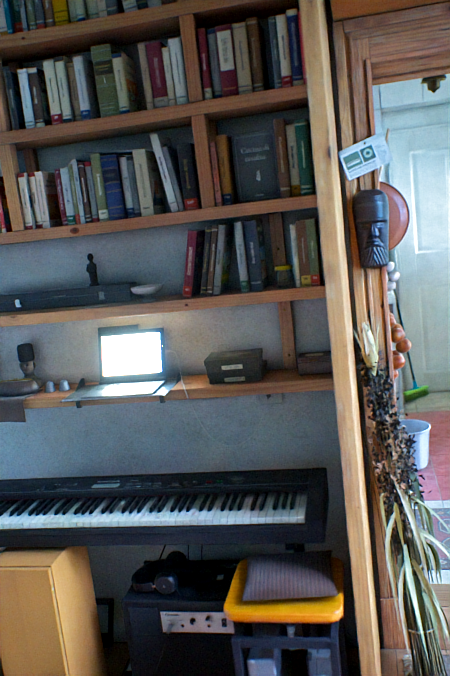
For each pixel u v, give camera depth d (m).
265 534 1.998
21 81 2.170
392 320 2.714
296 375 2.235
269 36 2.168
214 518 2.038
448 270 5.349
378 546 2.397
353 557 1.836
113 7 2.067
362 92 2.127
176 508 2.142
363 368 2.207
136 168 2.148
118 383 2.394
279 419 2.410
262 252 2.213
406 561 2.131
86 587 2.298
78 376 2.533
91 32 2.079
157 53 2.069
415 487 2.180
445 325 5.439
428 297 5.423
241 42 2.018
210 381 2.257
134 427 2.528
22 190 2.237
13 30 2.151
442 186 5.241
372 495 2.365
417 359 5.531
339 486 2.414
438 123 5.172
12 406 2.364
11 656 2.141
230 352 2.316
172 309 2.199
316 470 2.219
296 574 1.916
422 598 2.150
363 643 1.879
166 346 2.441
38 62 2.332
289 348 2.324
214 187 2.123
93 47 2.104
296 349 2.348
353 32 2.099
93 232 2.202
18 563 2.111
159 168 2.140
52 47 2.193
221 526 2.024
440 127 5.160
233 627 2.153
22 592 2.086
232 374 2.232
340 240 1.797
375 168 2.148
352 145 2.150
